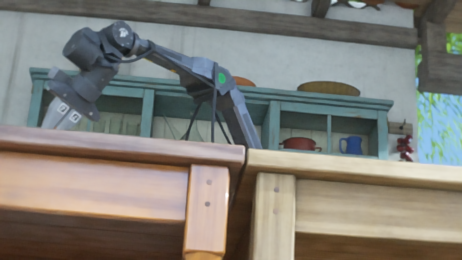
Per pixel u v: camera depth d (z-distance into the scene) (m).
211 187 1.213
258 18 4.536
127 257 1.850
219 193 1.211
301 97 4.082
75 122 1.575
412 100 4.521
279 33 4.554
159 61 1.686
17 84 4.292
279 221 1.215
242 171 1.283
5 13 4.444
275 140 3.986
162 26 4.518
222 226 1.192
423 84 4.454
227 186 1.218
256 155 1.230
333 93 4.168
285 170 1.239
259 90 4.046
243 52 4.514
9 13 4.447
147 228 1.599
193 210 1.197
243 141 1.822
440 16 4.457
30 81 4.307
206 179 1.217
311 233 1.236
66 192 1.204
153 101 3.995
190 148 1.212
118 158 1.227
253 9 4.627
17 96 4.266
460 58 4.427
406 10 4.744
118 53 1.579
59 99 1.539
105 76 1.545
